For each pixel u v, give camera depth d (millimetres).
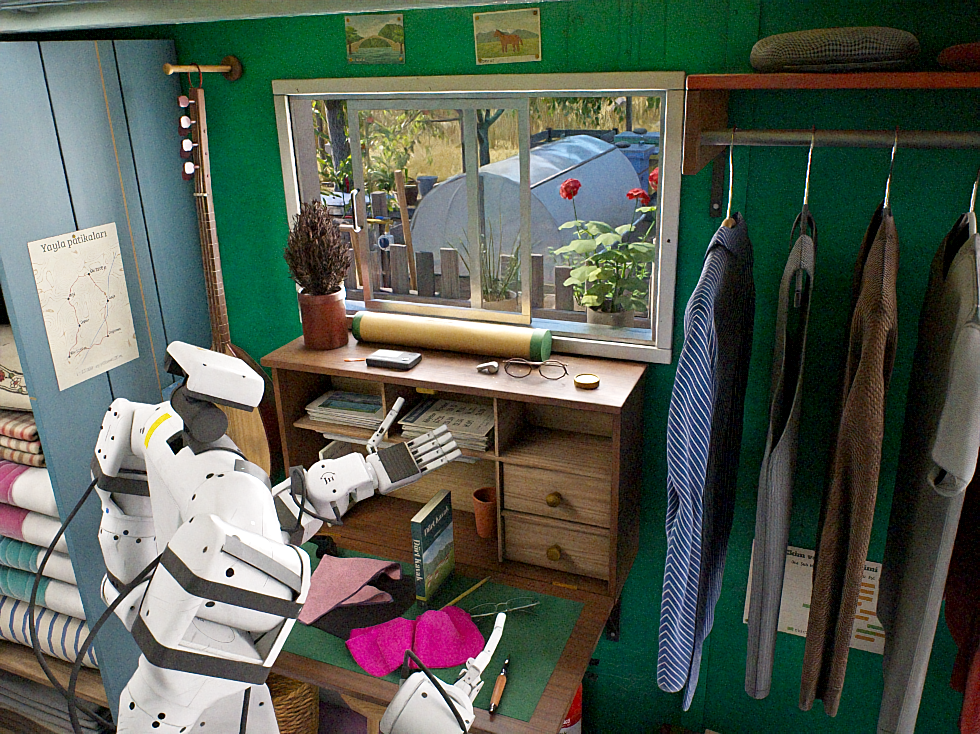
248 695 913
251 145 1803
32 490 1718
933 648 1590
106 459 1204
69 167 1570
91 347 1665
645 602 1818
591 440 1680
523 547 1692
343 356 1703
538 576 1667
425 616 1463
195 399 1045
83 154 1596
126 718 859
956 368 931
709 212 1472
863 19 1276
